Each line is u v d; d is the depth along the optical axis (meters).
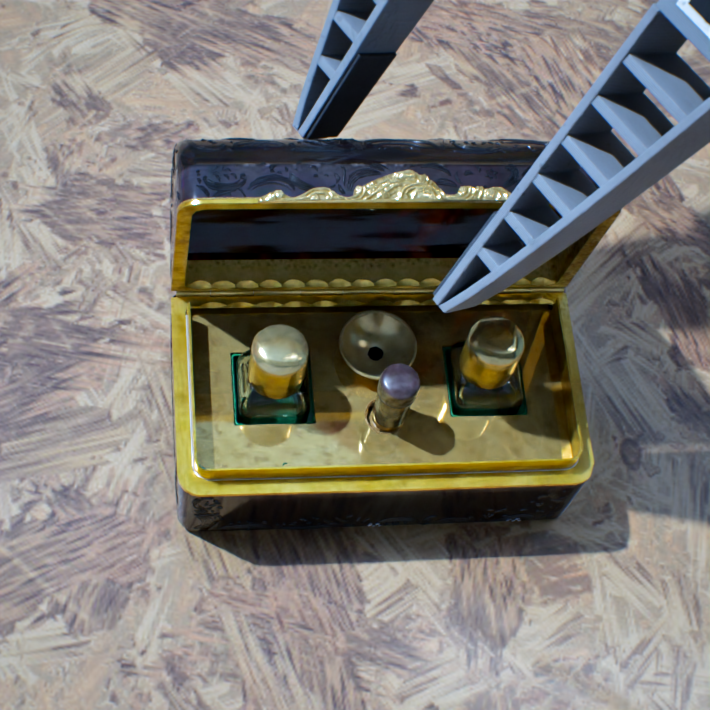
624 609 0.387
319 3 0.464
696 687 0.379
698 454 0.410
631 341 0.423
